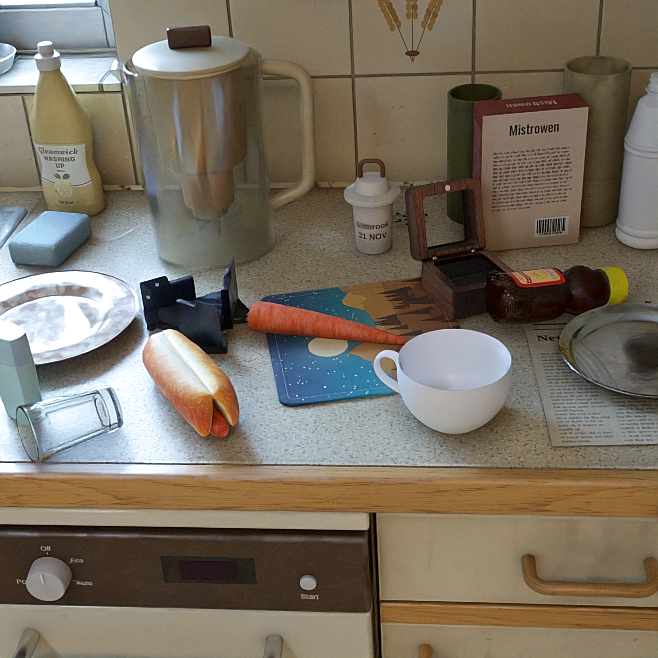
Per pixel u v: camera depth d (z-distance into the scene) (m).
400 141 1.412
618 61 1.256
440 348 1.011
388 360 1.078
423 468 0.935
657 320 1.108
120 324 1.139
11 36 1.525
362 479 0.929
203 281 1.247
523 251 1.267
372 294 1.193
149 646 1.093
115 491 0.958
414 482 0.924
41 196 1.481
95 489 0.959
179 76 1.138
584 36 1.320
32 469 0.964
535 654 1.079
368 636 1.059
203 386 0.971
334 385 1.045
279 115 1.407
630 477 0.910
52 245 1.280
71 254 1.325
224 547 1.006
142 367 1.098
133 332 1.158
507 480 0.916
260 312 1.115
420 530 1.006
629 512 0.920
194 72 1.136
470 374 1.013
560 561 1.011
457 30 1.329
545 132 1.198
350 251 1.291
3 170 1.484
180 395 0.975
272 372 1.077
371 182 1.236
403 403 1.019
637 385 1.015
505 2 1.306
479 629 1.067
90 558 1.029
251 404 1.031
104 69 1.455
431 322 1.136
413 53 1.349
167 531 1.010
